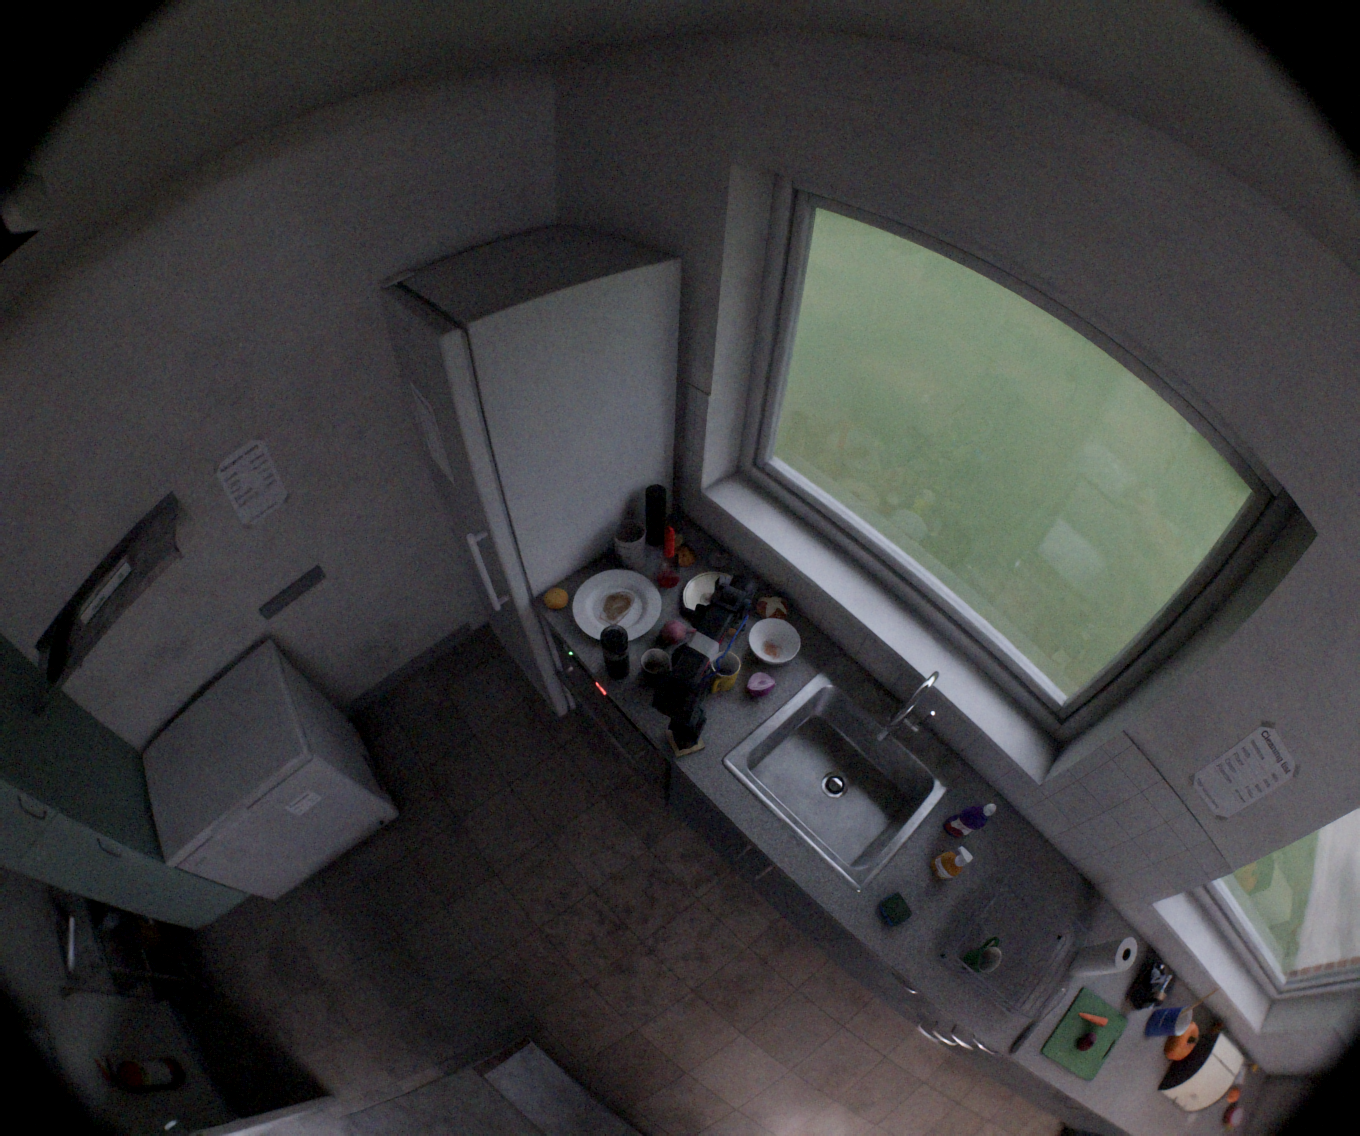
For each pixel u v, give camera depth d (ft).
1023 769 3.987
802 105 2.194
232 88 0.565
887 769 5.063
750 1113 4.315
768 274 4.018
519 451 4.139
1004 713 4.321
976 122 1.544
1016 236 1.922
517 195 4.237
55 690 1.928
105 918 2.342
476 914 5.987
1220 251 0.920
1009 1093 3.863
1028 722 4.261
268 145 1.831
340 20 0.518
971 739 4.420
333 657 6.607
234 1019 3.542
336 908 5.587
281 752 4.378
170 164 0.913
